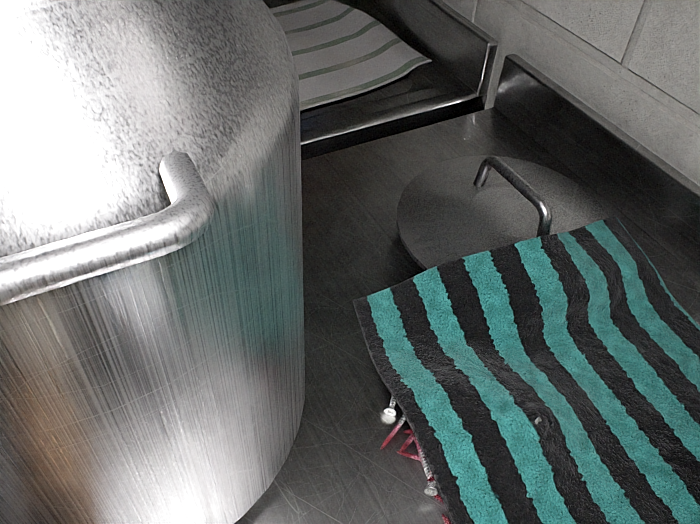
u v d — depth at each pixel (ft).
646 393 1.392
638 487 1.239
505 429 1.255
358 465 1.260
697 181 1.640
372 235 1.727
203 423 0.872
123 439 0.785
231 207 0.683
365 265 1.647
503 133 2.098
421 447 1.231
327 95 2.239
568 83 1.932
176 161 0.556
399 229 1.620
